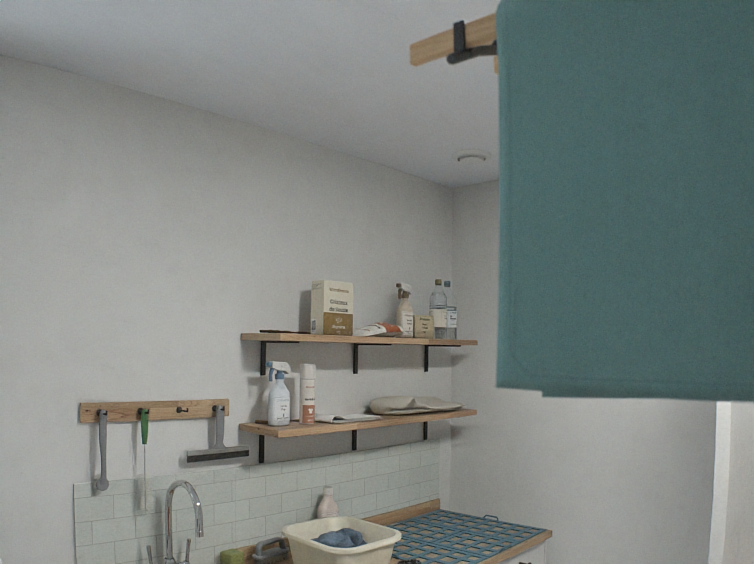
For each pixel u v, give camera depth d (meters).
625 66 0.549
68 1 1.388
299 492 2.362
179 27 1.568
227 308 2.198
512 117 0.632
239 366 2.219
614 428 2.524
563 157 0.588
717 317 0.477
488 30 0.694
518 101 0.628
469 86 1.953
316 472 2.432
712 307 0.481
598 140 0.564
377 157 2.734
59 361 1.743
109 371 1.859
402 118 2.255
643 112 0.535
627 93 0.547
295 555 2.026
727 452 1.426
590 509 2.553
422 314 2.992
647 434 2.422
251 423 2.208
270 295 2.342
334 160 2.630
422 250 3.023
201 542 2.030
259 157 2.341
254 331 2.278
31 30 1.513
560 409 2.706
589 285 0.560
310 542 1.936
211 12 1.497
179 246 2.072
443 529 2.596
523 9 0.628
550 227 0.593
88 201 1.841
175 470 1.998
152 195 2.006
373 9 1.494
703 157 0.495
